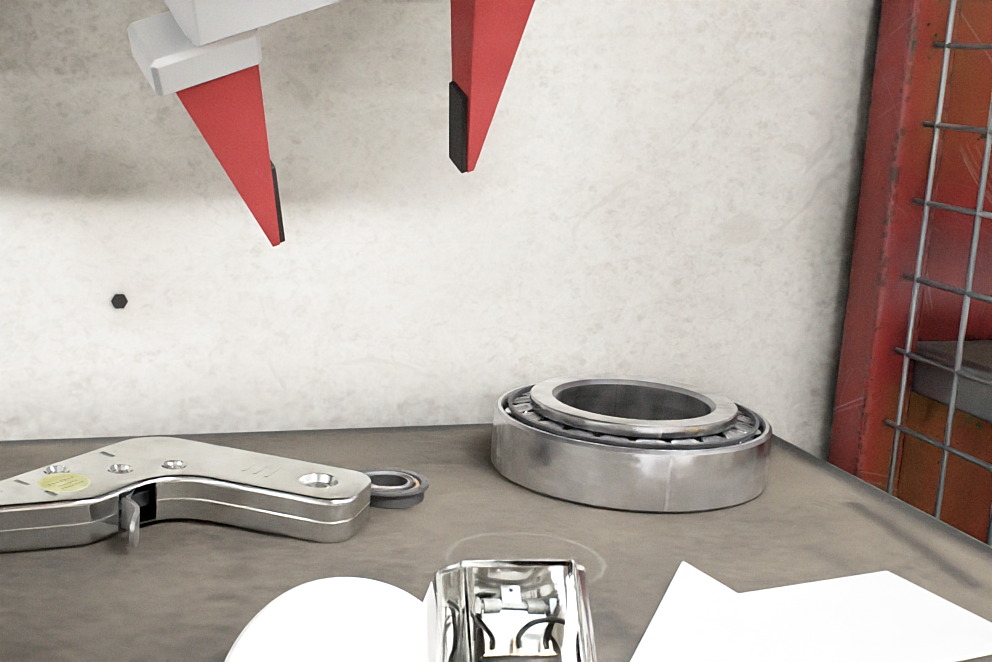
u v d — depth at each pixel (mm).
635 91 703
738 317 753
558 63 685
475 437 669
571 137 696
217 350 658
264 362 667
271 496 515
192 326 652
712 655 436
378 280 678
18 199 613
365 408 690
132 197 629
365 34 650
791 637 453
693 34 707
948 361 727
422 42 660
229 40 354
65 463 522
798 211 751
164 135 628
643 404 660
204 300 651
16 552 488
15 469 578
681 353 745
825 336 775
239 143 384
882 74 726
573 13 682
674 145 717
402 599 387
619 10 690
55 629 428
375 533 530
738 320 753
